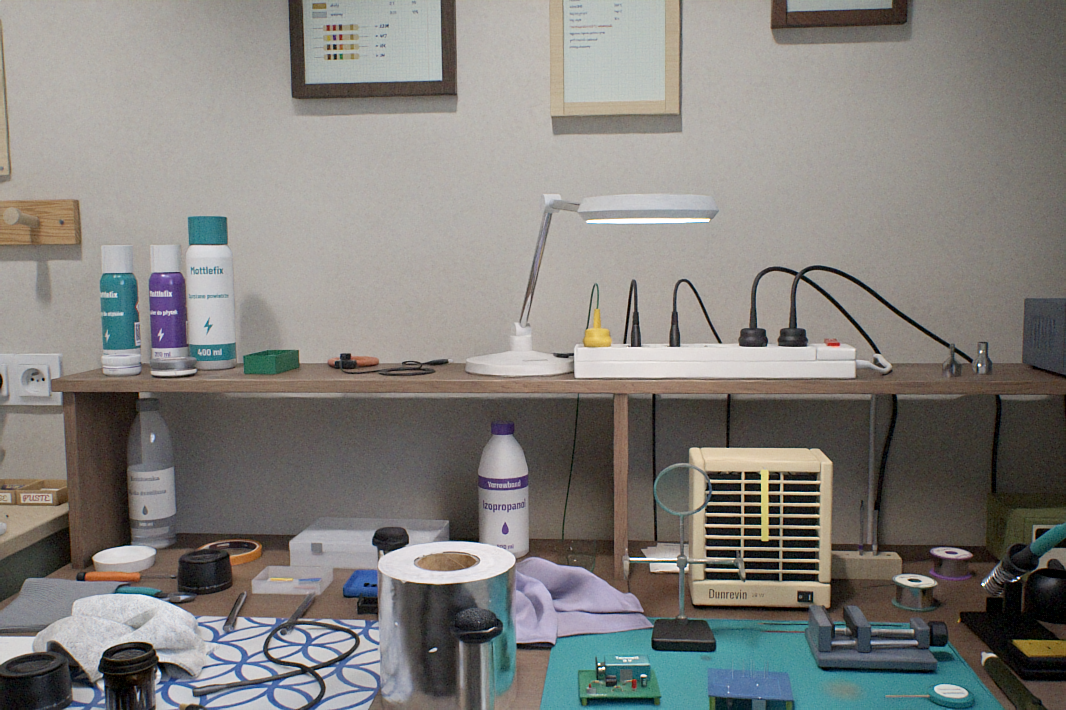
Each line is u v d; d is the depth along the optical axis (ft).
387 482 5.254
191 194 5.198
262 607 4.155
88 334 5.325
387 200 5.107
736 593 4.051
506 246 5.074
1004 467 4.955
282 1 5.056
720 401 5.052
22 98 5.230
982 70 4.782
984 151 4.817
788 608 4.080
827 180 4.898
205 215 5.202
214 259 4.791
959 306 4.899
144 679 3.158
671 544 4.900
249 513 5.341
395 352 5.181
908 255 4.897
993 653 3.610
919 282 4.905
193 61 5.128
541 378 4.410
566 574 4.121
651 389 4.322
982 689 3.304
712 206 3.288
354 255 5.151
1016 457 4.945
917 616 3.977
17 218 5.021
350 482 5.272
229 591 4.355
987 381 4.190
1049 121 4.777
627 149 4.971
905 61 4.810
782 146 4.901
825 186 4.901
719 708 3.187
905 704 3.202
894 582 4.094
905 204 4.875
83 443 4.679
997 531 4.644
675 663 3.536
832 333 4.968
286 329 5.222
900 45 4.805
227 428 5.305
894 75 4.821
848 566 4.430
